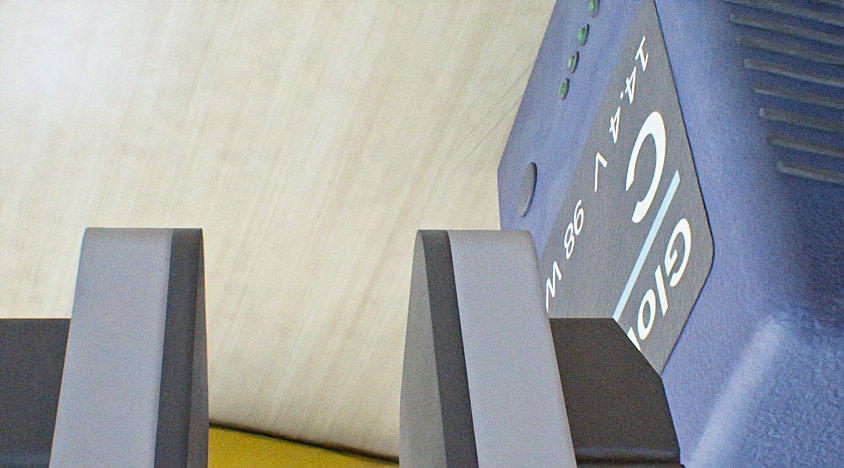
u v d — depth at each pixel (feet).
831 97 0.675
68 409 0.257
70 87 1.067
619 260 0.749
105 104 1.076
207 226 1.144
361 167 1.111
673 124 0.706
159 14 1.032
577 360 0.292
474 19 1.035
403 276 1.175
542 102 0.993
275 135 1.093
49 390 0.277
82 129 1.089
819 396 0.574
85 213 1.136
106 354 0.266
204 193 1.125
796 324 0.555
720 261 0.613
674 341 0.647
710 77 0.680
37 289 1.181
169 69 1.059
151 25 1.037
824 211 0.601
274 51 1.050
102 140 1.095
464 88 1.070
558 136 0.930
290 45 1.047
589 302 0.788
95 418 0.256
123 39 1.044
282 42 1.046
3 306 1.191
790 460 0.595
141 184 1.119
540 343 0.276
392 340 1.216
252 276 1.174
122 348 0.268
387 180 1.118
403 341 1.217
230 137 1.094
